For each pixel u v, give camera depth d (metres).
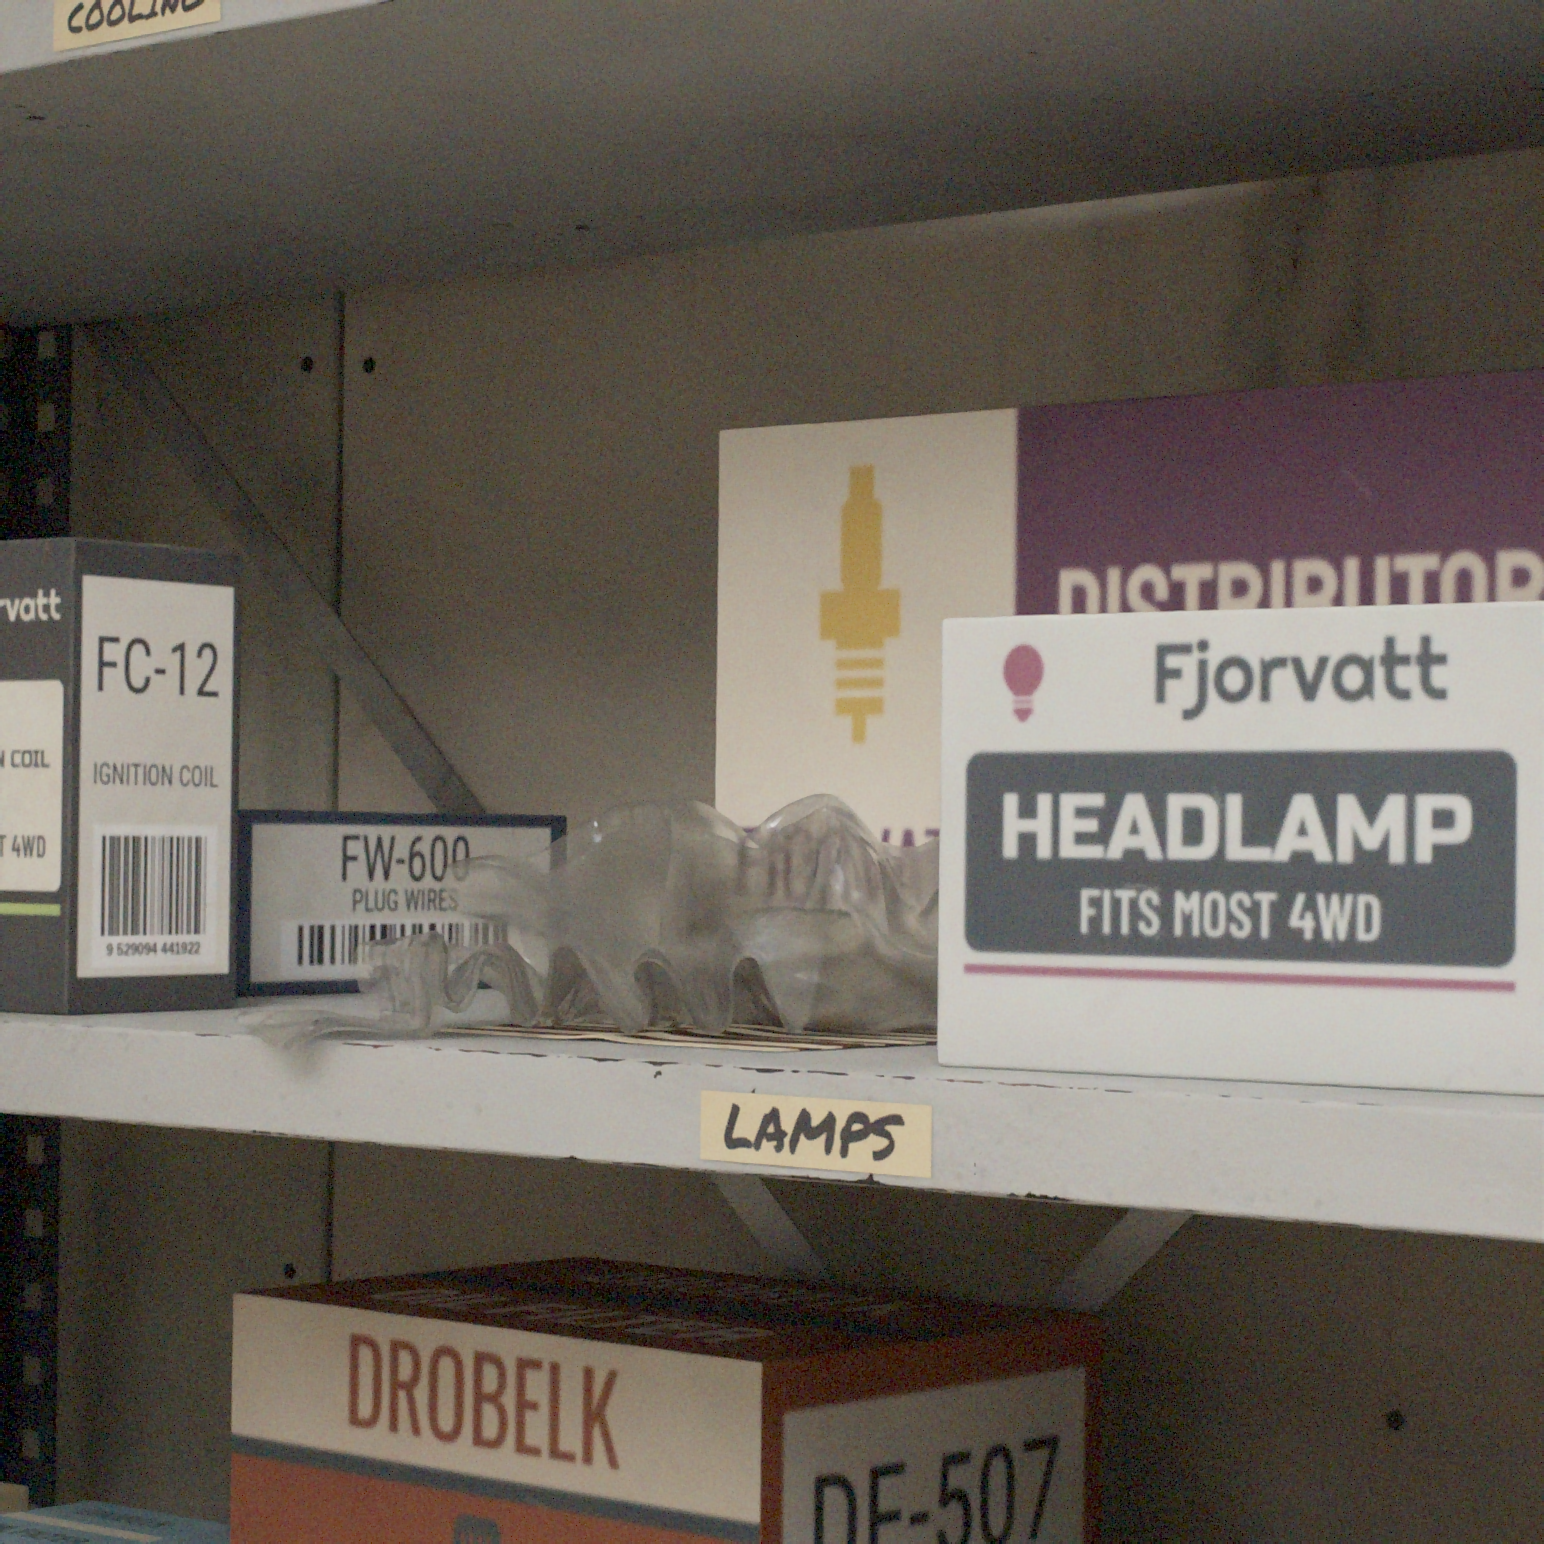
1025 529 1.373
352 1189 1.927
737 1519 1.380
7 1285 2.020
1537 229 1.511
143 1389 2.024
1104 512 1.352
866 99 1.374
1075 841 1.095
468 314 1.887
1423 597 1.271
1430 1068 1.031
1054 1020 1.098
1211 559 1.323
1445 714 1.031
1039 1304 1.654
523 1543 1.452
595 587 1.829
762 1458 1.374
